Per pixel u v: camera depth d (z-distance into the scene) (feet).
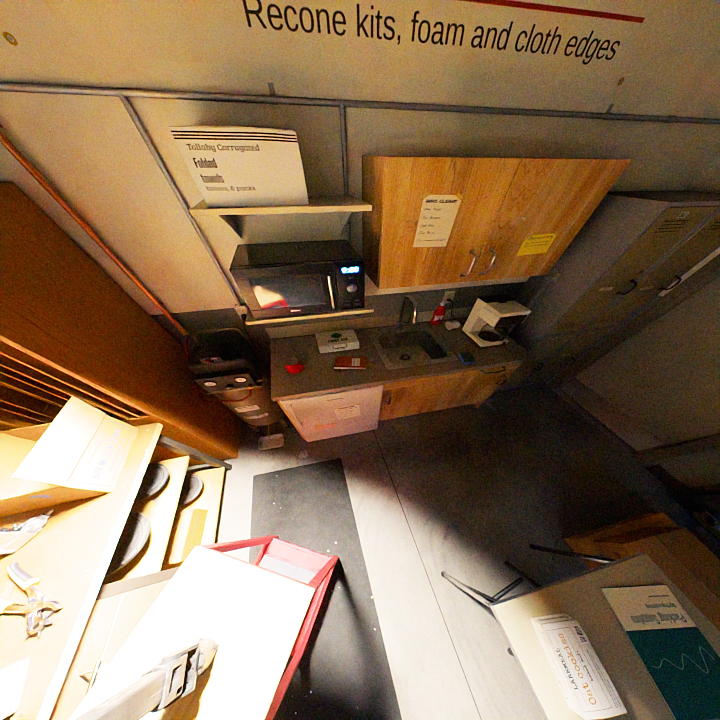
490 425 6.602
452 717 3.166
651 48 2.639
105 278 3.239
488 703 3.250
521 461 5.832
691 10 2.467
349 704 3.230
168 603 2.133
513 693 3.312
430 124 2.777
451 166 2.436
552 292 4.713
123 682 1.813
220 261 3.560
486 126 2.900
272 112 2.444
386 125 2.706
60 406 3.163
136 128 2.345
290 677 2.748
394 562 4.364
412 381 4.673
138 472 2.991
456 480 5.476
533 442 6.223
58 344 2.444
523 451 6.030
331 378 4.213
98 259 3.206
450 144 2.973
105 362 2.921
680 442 5.173
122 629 2.434
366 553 4.459
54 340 2.416
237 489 5.284
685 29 2.572
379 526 4.784
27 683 1.791
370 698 3.266
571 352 6.191
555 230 3.339
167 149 2.504
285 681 2.665
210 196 2.300
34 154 2.346
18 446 2.915
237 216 3.132
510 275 3.873
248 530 4.712
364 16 2.070
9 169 2.391
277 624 2.044
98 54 1.967
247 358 4.212
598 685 1.974
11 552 2.346
